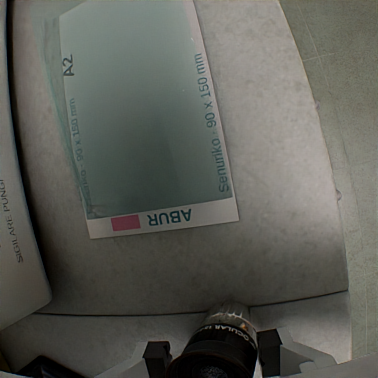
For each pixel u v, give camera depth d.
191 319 0.155
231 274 0.146
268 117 0.133
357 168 0.898
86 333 0.183
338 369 0.070
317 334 0.133
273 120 0.132
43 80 0.174
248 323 0.130
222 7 0.134
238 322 0.127
